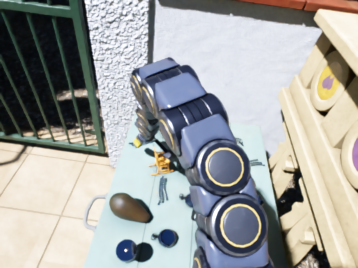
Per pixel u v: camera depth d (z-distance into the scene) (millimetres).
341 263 469
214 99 257
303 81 795
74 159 1419
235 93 958
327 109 648
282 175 903
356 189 521
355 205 492
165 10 761
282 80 894
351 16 662
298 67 850
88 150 1377
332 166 571
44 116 1223
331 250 501
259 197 496
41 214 1177
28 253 1053
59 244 1091
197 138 242
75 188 1291
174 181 757
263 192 760
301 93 772
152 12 769
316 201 576
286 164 855
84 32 881
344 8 688
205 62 875
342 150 563
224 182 229
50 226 1141
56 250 1073
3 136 1368
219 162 232
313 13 722
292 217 759
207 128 245
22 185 1273
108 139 1222
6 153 1402
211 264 222
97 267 572
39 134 1525
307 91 770
